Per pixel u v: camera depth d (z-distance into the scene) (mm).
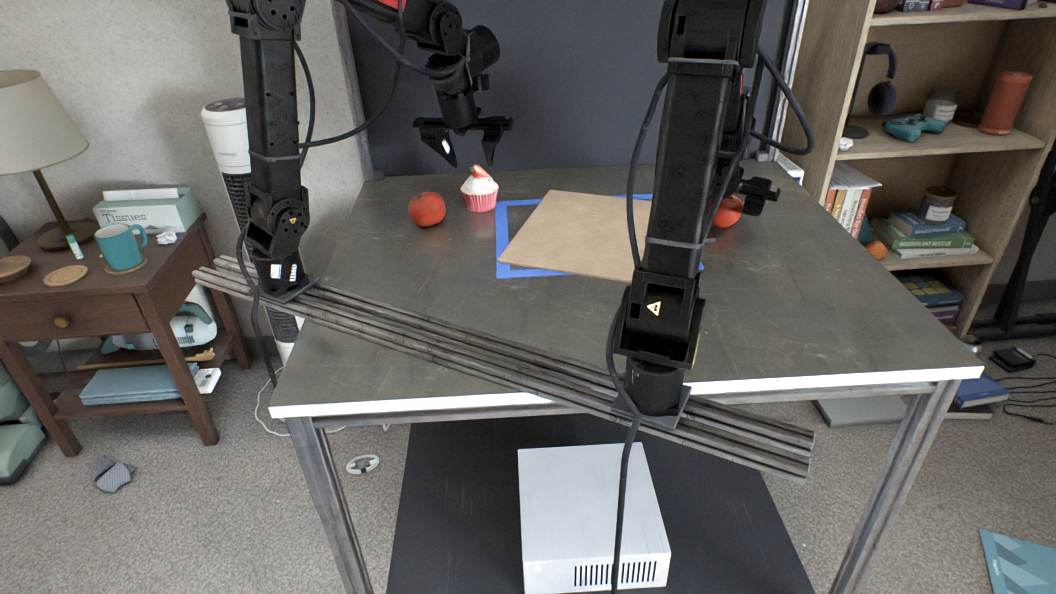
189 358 1920
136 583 1488
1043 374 2004
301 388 740
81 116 1708
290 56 751
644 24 1137
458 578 1231
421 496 1399
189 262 1781
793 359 758
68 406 1772
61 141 1556
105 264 1612
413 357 783
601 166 1286
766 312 841
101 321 1574
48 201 1668
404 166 1265
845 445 1781
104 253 1539
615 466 1316
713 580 1212
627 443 612
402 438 1854
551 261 963
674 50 553
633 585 1196
